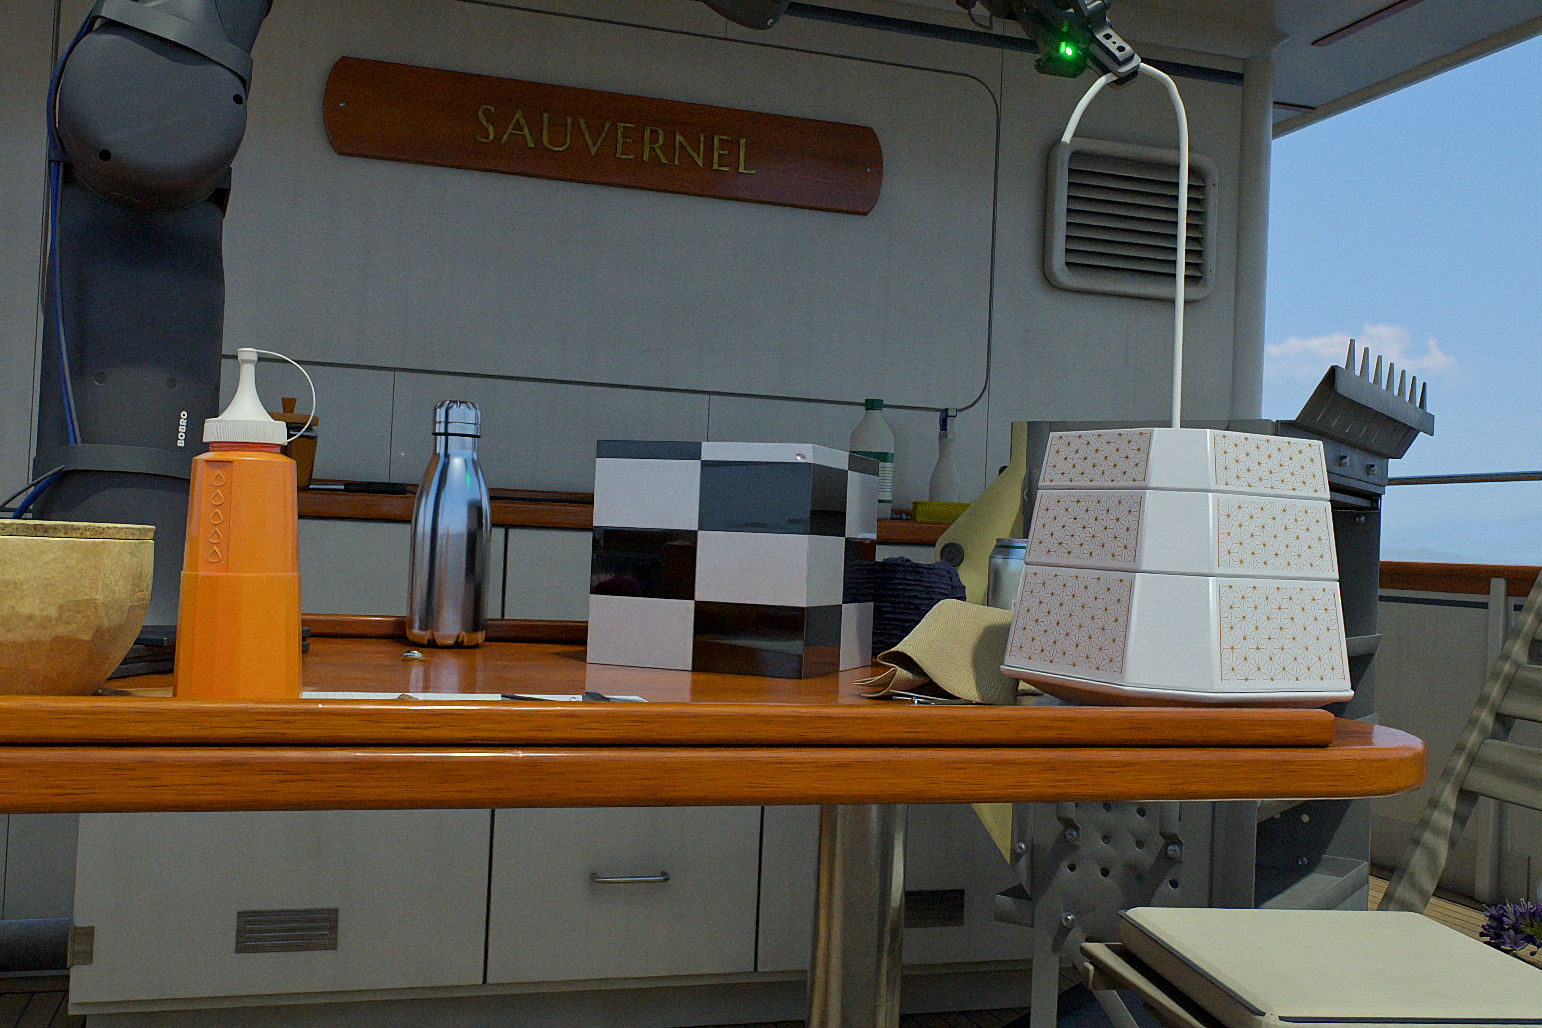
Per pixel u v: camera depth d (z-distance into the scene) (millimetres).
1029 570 1030
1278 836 2451
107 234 1094
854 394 3232
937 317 3293
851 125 3220
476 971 2433
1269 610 947
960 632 1112
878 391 3249
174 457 1087
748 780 793
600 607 1274
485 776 751
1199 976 1277
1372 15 3385
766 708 801
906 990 2743
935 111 3297
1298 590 963
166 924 2293
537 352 3026
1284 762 893
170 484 1089
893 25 3274
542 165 3017
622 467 1272
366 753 736
